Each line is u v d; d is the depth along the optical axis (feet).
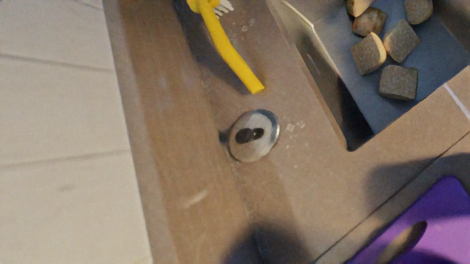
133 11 0.898
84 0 0.808
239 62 0.935
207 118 0.909
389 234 0.762
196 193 0.701
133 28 0.852
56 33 0.673
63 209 0.492
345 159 0.879
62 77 0.624
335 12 1.955
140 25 0.888
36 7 0.667
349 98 1.580
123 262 0.523
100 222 0.528
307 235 0.789
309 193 0.837
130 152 0.661
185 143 0.765
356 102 1.658
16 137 0.493
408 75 1.584
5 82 0.526
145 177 0.634
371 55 1.599
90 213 0.523
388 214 0.810
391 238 0.758
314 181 0.851
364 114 1.628
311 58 1.310
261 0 1.164
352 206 0.820
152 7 1.002
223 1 1.111
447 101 0.961
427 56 1.795
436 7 1.841
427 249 0.746
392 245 0.776
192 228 0.635
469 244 0.750
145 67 0.800
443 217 0.779
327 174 0.860
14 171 0.465
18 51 0.577
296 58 1.050
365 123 1.552
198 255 0.610
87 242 0.494
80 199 0.522
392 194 0.833
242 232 0.757
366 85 1.710
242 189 0.843
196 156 0.772
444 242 0.752
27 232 0.437
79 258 0.472
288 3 1.553
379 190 0.838
